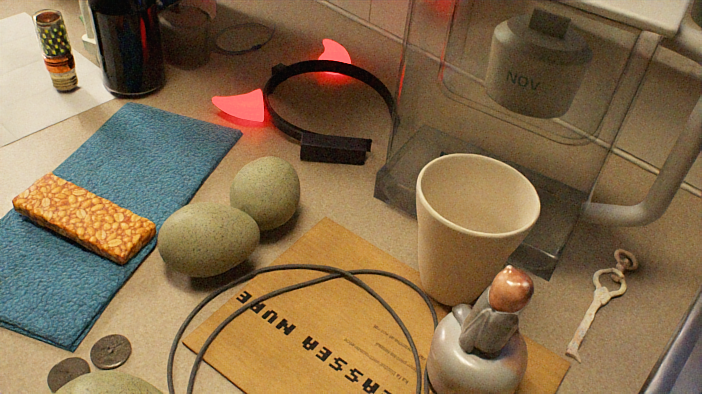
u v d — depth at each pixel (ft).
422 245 1.494
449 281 1.485
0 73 2.196
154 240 1.663
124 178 1.839
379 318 1.547
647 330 1.609
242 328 1.488
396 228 1.805
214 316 1.506
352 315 1.546
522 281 1.202
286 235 1.745
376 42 2.610
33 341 1.422
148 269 1.610
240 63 2.391
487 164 1.546
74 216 1.633
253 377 1.394
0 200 1.742
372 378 1.420
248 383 1.382
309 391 1.381
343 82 2.357
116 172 1.855
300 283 1.591
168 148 1.959
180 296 1.556
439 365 1.320
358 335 1.504
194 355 1.436
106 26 1.961
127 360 1.410
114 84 2.111
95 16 1.956
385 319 1.546
